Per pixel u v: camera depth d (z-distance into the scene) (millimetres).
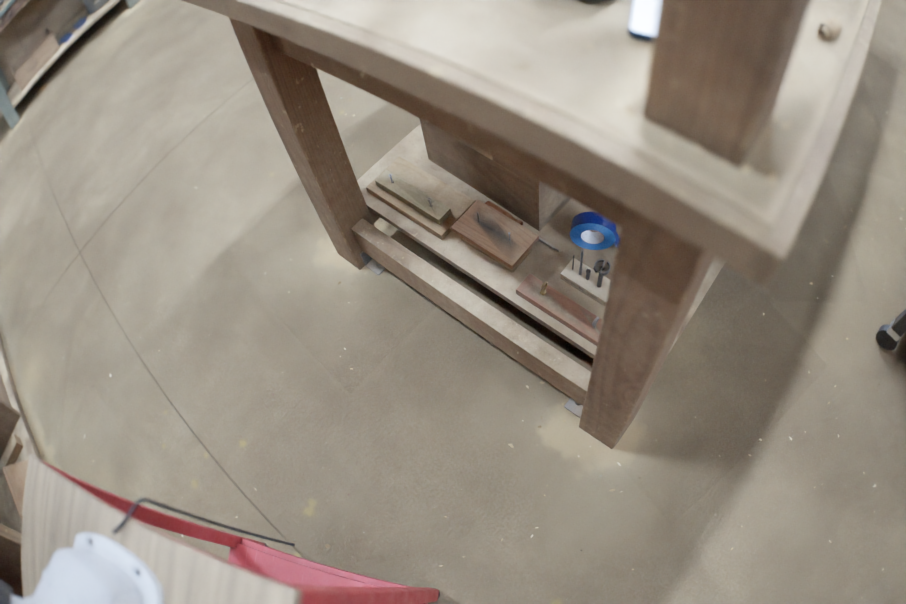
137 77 1959
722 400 1188
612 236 1133
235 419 1195
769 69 312
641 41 478
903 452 1083
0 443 984
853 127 1610
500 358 1259
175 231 1481
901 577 926
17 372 1246
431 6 519
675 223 414
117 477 1104
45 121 1947
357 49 506
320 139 1021
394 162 1303
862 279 1323
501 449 1158
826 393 1178
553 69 458
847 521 1022
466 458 1150
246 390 1231
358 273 1379
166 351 1284
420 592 833
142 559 380
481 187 1248
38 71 2043
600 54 468
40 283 1421
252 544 929
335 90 1735
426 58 473
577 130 421
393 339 1289
